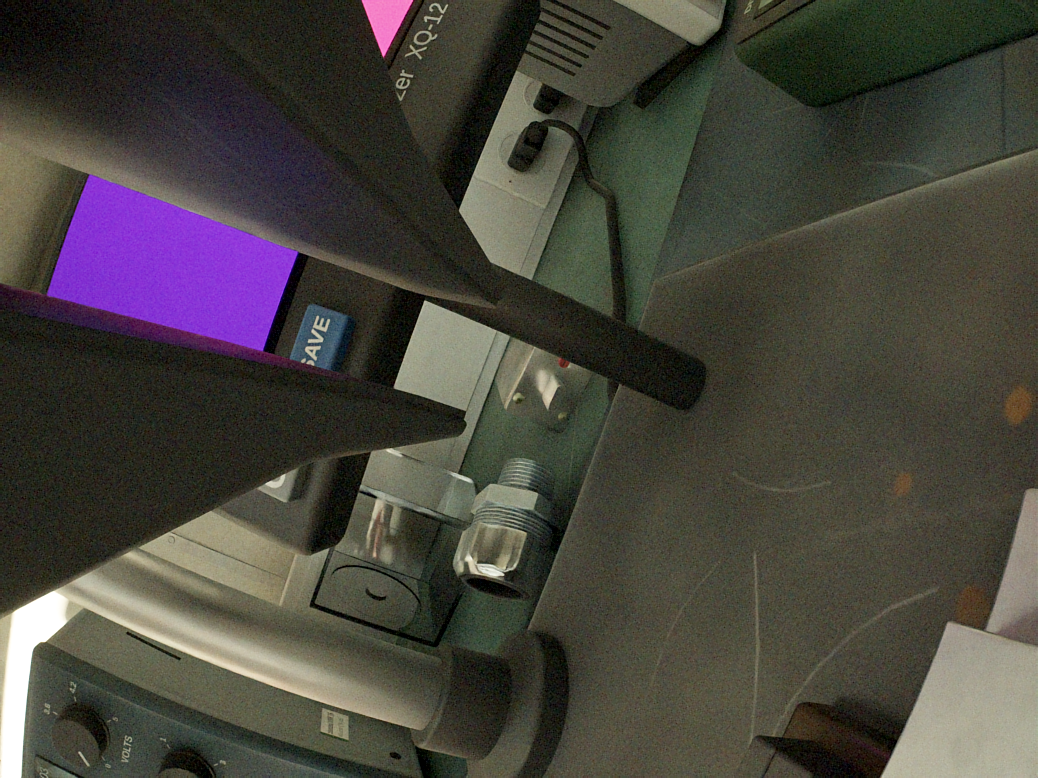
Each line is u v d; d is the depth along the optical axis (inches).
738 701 4.05
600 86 13.93
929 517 3.16
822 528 4.01
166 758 8.70
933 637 2.80
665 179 11.63
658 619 5.45
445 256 2.42
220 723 9.37
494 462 15.53
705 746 4.13
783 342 5.24
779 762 2.57
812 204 6.53
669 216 10.79
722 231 8.48
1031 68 3.59
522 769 5.98
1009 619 2.16
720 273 6.77
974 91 4.29
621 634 5.91
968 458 3.02
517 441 14.38
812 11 5.07
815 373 4.69
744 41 6.39
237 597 6.10
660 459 6.58
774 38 5.85
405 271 2.72
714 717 4.20
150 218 4.96
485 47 4.63
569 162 19.54
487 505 9.81
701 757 4.11
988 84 4.11
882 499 3.58
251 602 6.15
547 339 5.94
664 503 6.16
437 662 6.69
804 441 4.54
